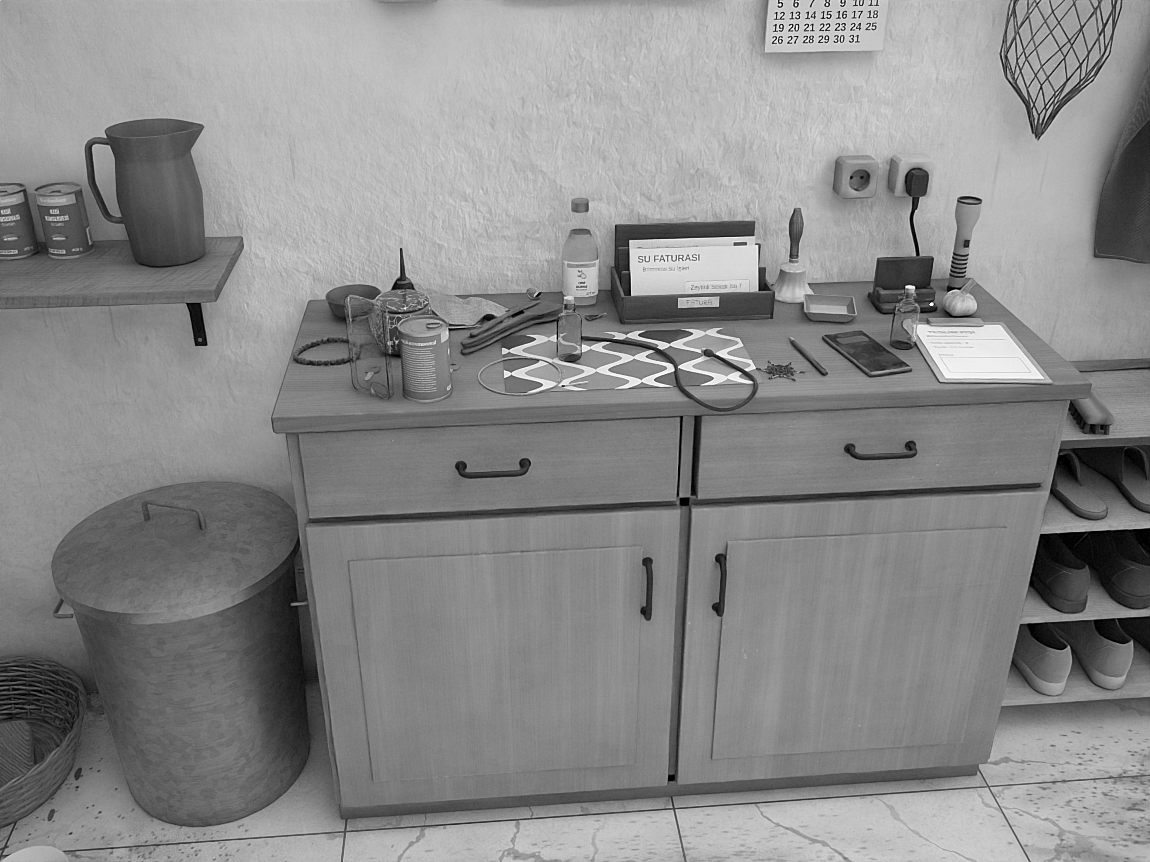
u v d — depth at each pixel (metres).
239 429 2.136
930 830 2.050
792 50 1.880
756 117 1.952
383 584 1.779
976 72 1.950
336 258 2.001
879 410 1.719
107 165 1.891
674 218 2.023
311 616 1.823
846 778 2.140
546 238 2.019
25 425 2.093
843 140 1.984
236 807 2.054
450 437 1.675
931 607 1.899
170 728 1.933
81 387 2.069
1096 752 2.223
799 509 1.789
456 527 1.747
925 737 2.036
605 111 1.924
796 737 2.008
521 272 2.044
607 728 1.959
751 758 2.027
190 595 1.816
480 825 2.062
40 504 2.172
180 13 1.793
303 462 1.673
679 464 1.758
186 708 1.914
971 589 1.889
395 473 1.695
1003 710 2.329
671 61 1.896
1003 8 1.904
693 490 1.796
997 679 1.992
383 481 1.700
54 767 2.074
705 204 2.016
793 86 1.933
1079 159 2.039
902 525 1.821
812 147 1.985
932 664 1.958
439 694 1.891
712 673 1.928
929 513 1.815
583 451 1.706
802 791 2.134
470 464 1.699
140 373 2.067
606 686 1.915
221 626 1.864
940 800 2.113
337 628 1.815
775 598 1.861
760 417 1.707
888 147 1.997
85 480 2.157
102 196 1.914
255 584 1.863
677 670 1.943
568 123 1.928
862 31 1.876
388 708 1.895
